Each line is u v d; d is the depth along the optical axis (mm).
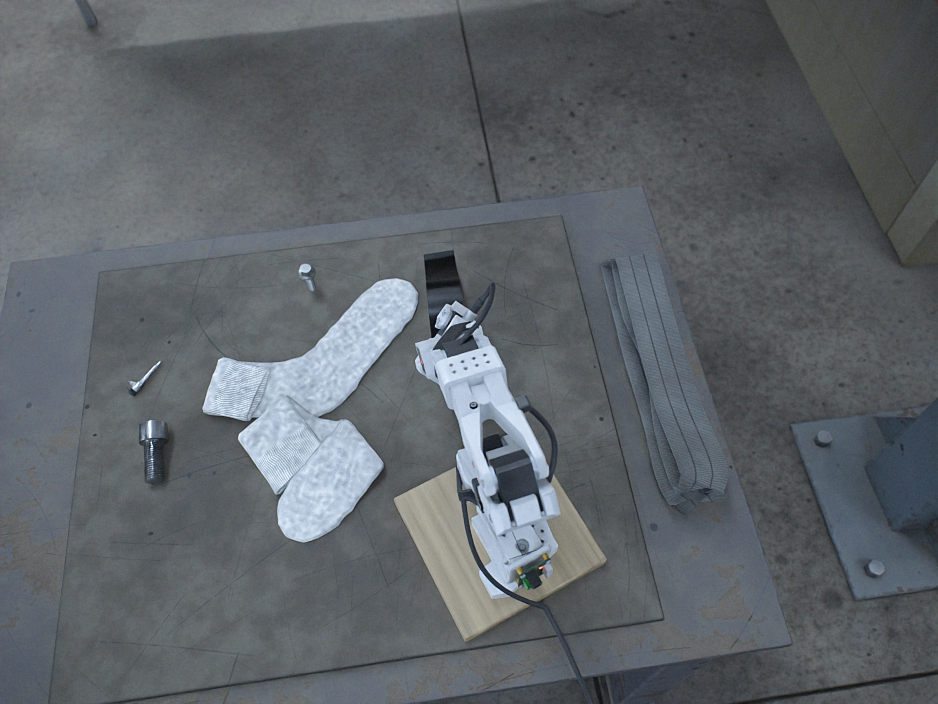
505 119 2004
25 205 1891
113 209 1880
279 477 861
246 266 1018
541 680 771
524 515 602
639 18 2188
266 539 838
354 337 953
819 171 1897
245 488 867
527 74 2085
